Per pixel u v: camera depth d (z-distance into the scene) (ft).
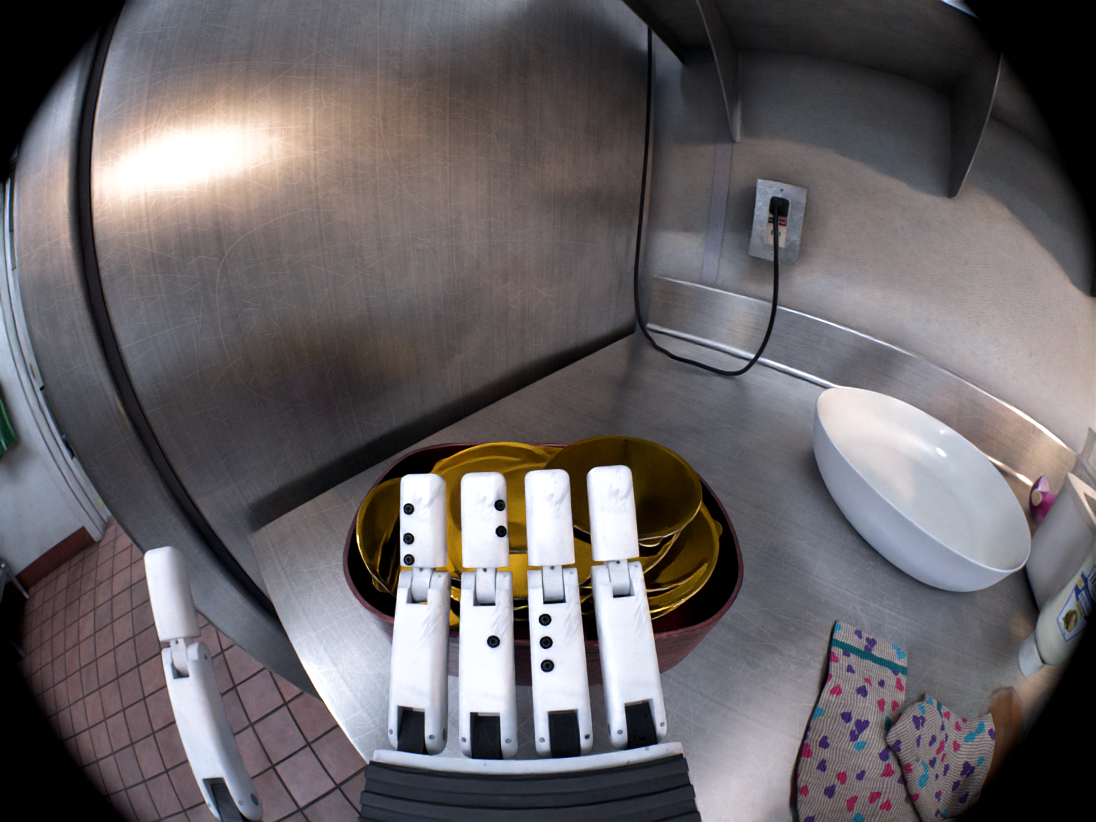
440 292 0.992
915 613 0.440
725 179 1.522
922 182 0.799
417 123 0.695
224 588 0.671
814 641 0.474
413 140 0.713
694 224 1.767
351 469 0.953
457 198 0.898
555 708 0.225
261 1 0.225
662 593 0.418
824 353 1.491
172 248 0.397
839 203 1.181
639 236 1.733
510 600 0.297
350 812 1.323
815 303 1.491
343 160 0.609
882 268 1.158
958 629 0.341
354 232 0.716
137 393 0.418
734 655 0.488
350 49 0.460
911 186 0.857
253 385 0.649
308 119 0.496
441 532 0.325
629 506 0.328
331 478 0.904
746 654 0.485
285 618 0.507
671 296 1.980
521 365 1.424
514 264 1.182
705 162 1.551
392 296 0.873
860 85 0.760
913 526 0.477
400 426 1.053
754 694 0.414
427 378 1.074
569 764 0.172
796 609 0.546
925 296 1.031
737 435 1.114
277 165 0.501
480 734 0.211
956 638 0.326
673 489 0.514
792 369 1.645
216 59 0.254
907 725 0.209
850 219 1.177
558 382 1.425
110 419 0.368
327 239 0.671
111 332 0.347
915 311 1.100
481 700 0.229
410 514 0.321
